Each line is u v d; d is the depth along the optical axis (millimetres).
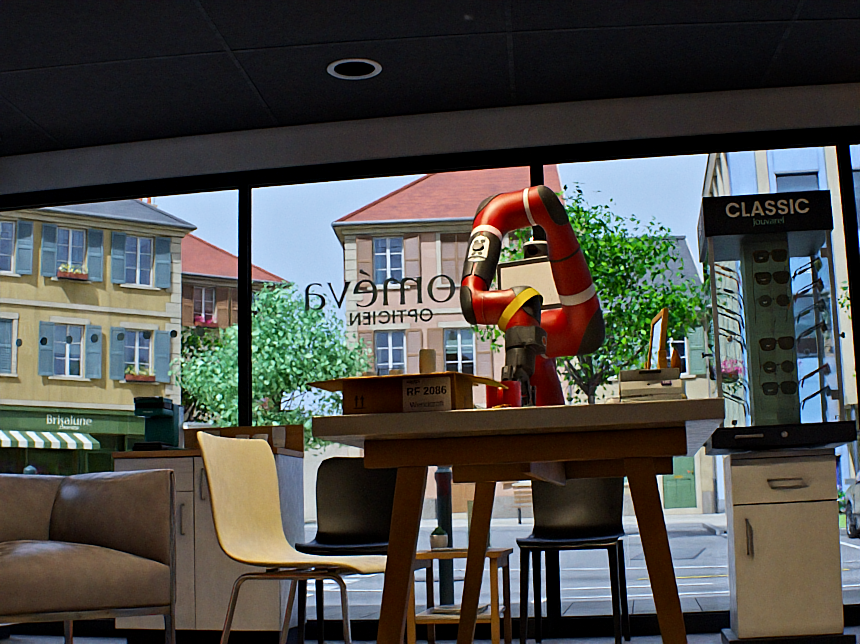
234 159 6111
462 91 5670
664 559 2340
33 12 4588
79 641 5645
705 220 4780
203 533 5308
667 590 2330
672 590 2328
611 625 5456
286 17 4765
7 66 5124
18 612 3336
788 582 4552
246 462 3345
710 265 4760
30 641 5610
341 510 5562
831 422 4544
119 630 5887
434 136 5931
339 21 4824
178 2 4578
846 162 5580
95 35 4849
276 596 5203
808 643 4463
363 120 6014
